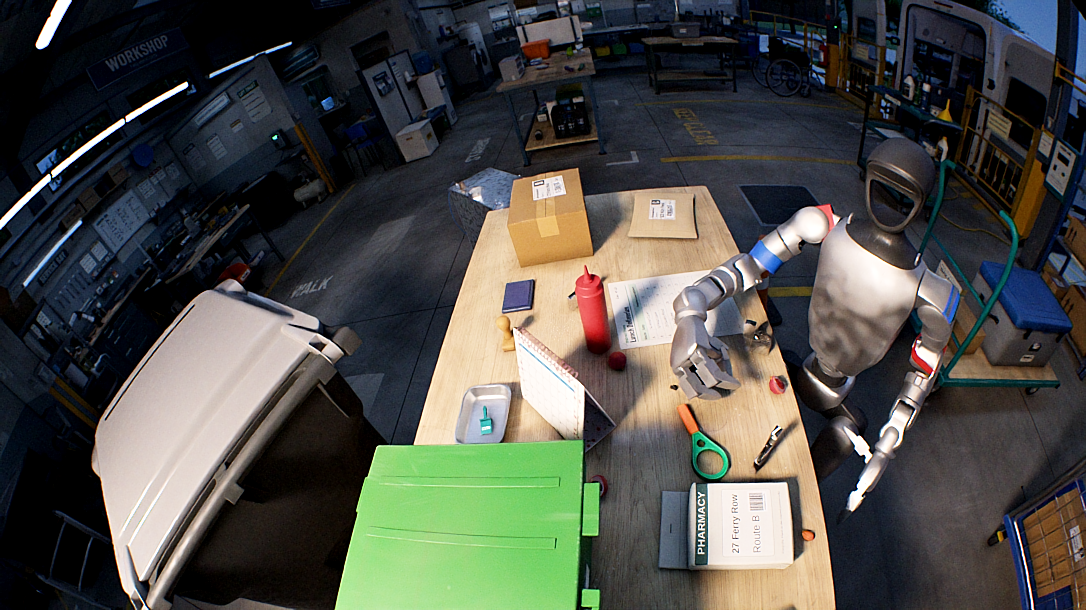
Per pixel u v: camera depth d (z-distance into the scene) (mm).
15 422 2081
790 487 548
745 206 2423
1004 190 1596
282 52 5095
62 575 1709
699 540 511
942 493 1042
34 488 1538
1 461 1816
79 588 1396
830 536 1161
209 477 652
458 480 466
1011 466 912
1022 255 1364
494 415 785
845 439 726
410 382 2178
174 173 4278
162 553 570
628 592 533
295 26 5079
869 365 594
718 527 513
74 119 2219
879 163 360
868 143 2767
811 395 784
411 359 2289
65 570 1645
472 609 372
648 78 5198
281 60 5215
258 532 798
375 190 4421
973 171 1972
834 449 759
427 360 2246
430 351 2285
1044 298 761
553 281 986
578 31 3674
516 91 2972
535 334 890
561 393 631
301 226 4533
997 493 899
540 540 399
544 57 3673
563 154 3596
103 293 3393
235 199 4752
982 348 1094
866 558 1058
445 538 425
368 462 1077
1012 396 1058
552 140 3451
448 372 889
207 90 4249
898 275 448
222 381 762
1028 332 795
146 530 598
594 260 998
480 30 7131
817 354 732
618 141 3545
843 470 1280
